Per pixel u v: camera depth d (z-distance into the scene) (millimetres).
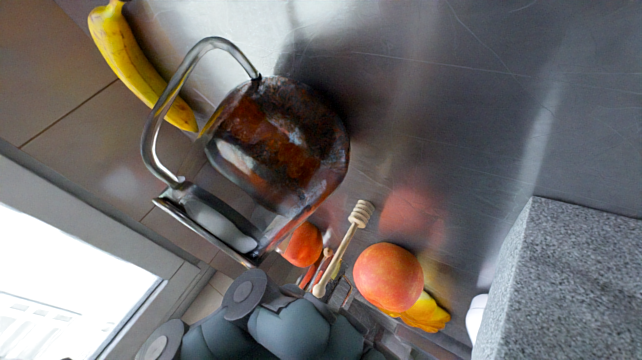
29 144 393
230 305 78
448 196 199
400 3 114
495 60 111
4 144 502
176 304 836
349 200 303
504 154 144
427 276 359
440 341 626
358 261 323
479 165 160
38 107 393
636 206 127
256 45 184
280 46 172
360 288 311
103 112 452
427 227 254
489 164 155
